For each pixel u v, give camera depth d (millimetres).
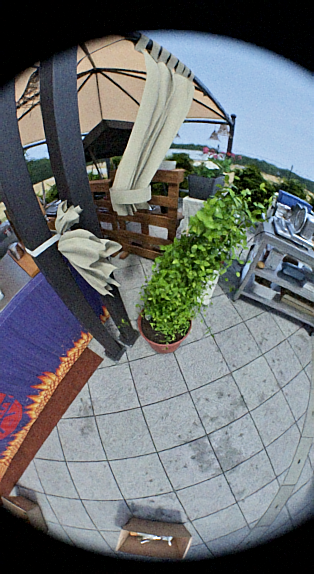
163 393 1062
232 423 878
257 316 1503
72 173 330
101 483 521
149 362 1223
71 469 552
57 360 941
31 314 662
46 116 148
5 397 499
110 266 474
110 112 1426
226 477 572
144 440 815
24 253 728
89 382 1078
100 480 540
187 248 424
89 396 1002
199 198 858
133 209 653
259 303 1613
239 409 947
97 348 1279
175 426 893
